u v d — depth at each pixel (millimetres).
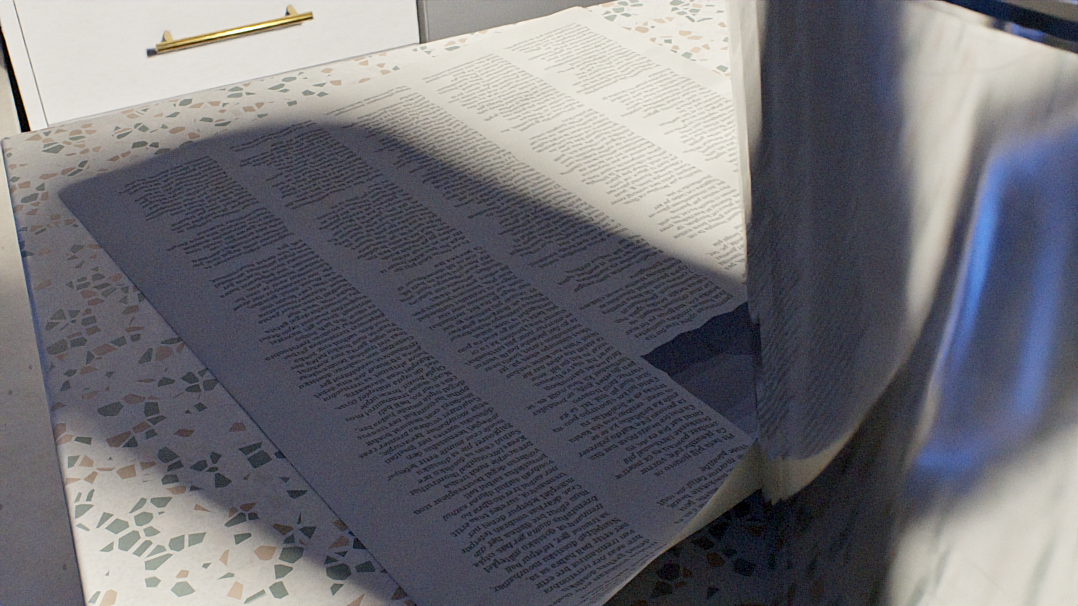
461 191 530
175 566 376
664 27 641
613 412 416
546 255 489
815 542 255
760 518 376
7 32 1658
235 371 446
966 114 169
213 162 563
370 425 419
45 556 1008
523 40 639
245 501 396
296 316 469
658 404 417
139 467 411
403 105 593
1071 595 200
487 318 460
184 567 376
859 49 181
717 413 412
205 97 614
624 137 556
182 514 393
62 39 1686
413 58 633
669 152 543
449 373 437
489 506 386
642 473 393
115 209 537
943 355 194
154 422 428
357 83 615
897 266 194
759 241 239
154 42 1729
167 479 406
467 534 378
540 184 530
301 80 622
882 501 224
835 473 235
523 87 599
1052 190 165
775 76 207
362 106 595
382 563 371
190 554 380
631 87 592
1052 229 168
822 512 247
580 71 608
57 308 484
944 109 172
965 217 178
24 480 1079
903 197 186
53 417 435
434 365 441
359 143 568
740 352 435
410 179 540
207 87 1785
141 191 547
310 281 486
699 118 565
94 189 552
